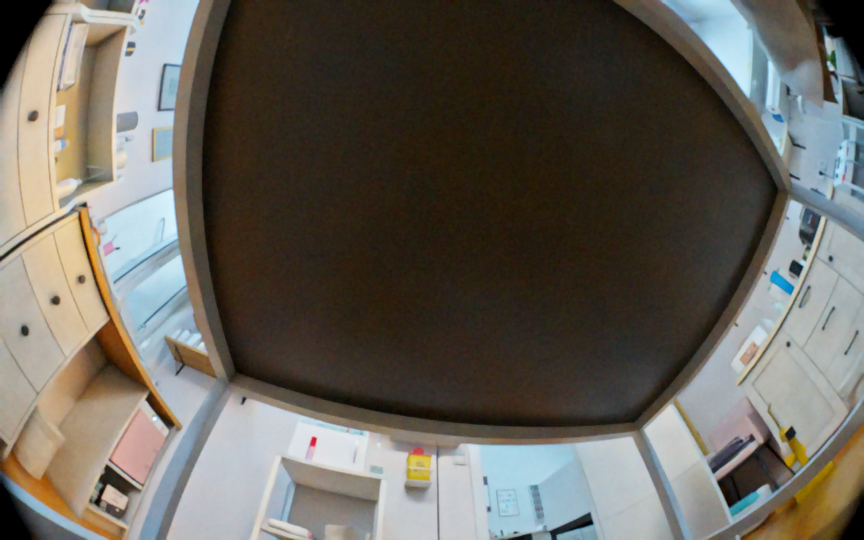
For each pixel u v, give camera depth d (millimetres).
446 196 420
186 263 411
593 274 495
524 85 326
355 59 302
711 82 249
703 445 1133
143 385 748
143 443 637
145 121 695
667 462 839
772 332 687
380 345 577
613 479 1137
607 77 304
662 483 588
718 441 1030
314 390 666
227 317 540
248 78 293
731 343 1226
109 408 532
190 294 450
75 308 342
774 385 603
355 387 653
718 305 556
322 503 985
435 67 315
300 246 456
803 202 245
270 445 1152
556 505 1941
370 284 499
